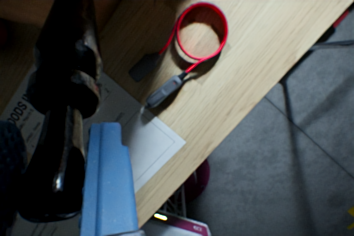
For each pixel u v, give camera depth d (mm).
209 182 1455
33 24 171
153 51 306
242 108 340
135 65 294
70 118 87
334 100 1252
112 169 56
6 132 63
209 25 295
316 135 1335
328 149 1374
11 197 69
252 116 1281
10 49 302
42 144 77
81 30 103
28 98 88
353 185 1484
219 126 351
